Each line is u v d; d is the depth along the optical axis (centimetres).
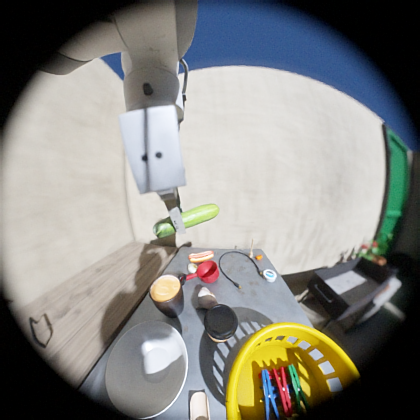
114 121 34.7
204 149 43.9
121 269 29.0
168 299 14.9
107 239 40.3
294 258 49.1
